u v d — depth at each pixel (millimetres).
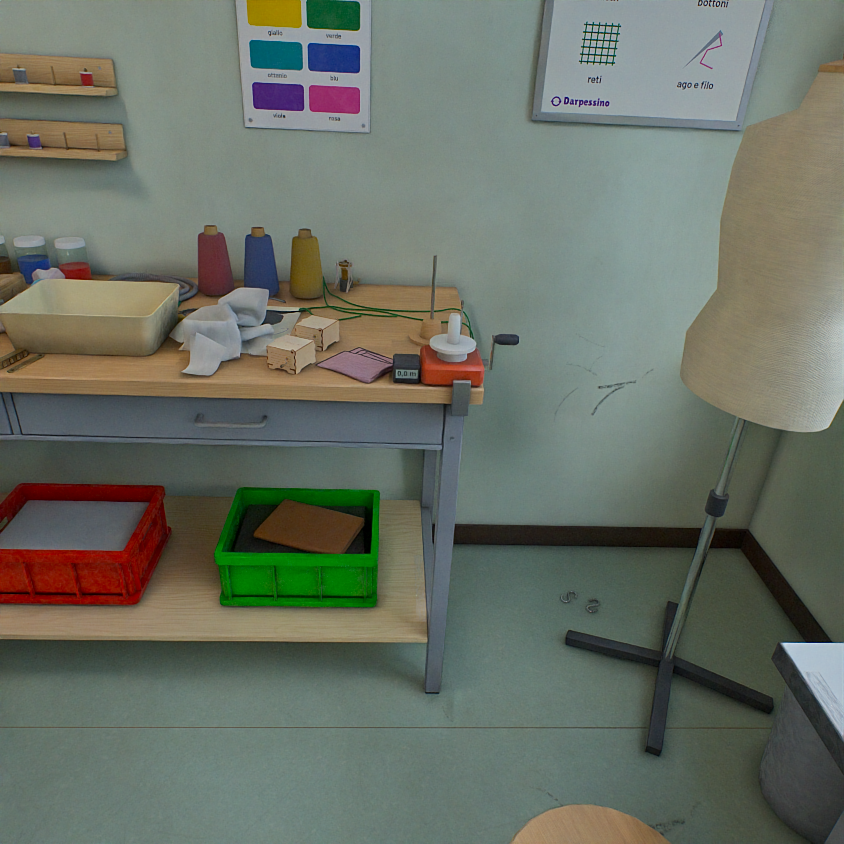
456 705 1711
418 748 1599
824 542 1902
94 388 1257
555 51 1581
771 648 1931
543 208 1764
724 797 1526
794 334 1230
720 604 2082
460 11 1545
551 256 1826
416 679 1777
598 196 1754
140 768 1522
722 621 2017
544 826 1002
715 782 1558
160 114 1626
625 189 1748
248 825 1422
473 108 1644
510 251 1816
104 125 1623
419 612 1718
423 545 1958
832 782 1347
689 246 1826
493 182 1729
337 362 1354
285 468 2123
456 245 1803
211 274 1650
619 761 1594
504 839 1421
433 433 1363
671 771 1577
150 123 1635
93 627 1623
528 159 1705
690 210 1780
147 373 1278
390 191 1731
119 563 1623
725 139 1697
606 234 1803
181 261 1799
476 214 1766
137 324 1302
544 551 2269
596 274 1855
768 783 1508
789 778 1434
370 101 1628
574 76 1608
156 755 1552
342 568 1665
